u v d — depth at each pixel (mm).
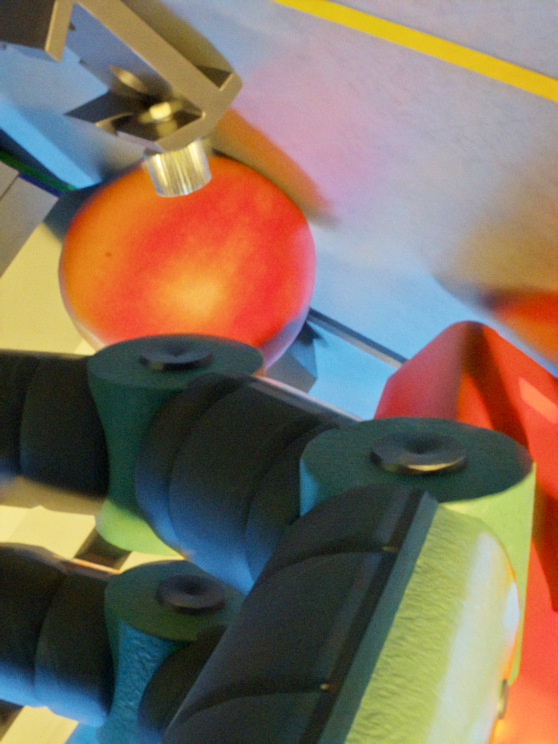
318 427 93
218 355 107
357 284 420
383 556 75
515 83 208
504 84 212
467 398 307
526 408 337
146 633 104
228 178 355
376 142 281
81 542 520
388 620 70
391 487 83
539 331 336
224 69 298
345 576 73
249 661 67
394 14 213
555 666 236
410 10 208
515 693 224
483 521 83
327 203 353
